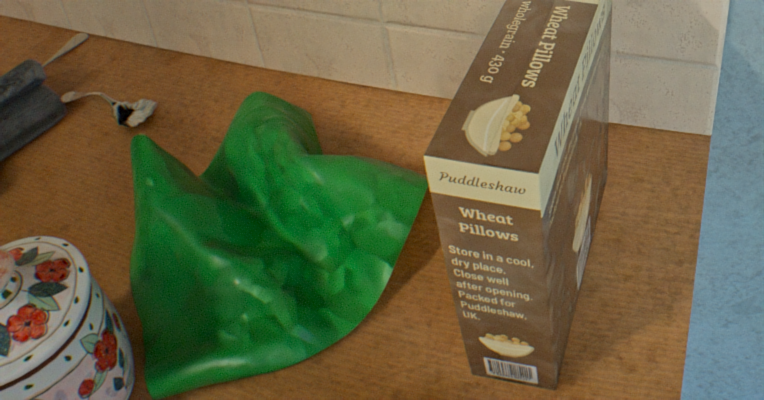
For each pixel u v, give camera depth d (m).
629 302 0.523
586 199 0.514
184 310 0.448
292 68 0.688
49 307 0.331
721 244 0.768
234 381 0.422
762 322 0.839
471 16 0.630
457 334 0.485
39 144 0.560
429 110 0.672
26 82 0.566
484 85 0.394
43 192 0.516
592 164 0.526
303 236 0.523
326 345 0.454
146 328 0.436
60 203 0.511
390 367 0.455
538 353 0.433
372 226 0.508
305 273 0.495
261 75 0.686
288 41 0.670
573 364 0.477
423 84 0.679
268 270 0.466
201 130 0.612
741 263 0.782
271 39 0.671
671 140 0.670
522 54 0.419
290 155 0.516
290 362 0.438
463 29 0.639
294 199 0.517
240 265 0.457
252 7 0.652
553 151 0.374
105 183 0.539
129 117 0.608
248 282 0.452
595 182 0.552
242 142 0.557
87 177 0.540
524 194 0.353
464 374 0.460
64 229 0.490
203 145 0.598
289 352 0.438
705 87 0.646
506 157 0.351
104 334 0.361
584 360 0.480
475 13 0.628
